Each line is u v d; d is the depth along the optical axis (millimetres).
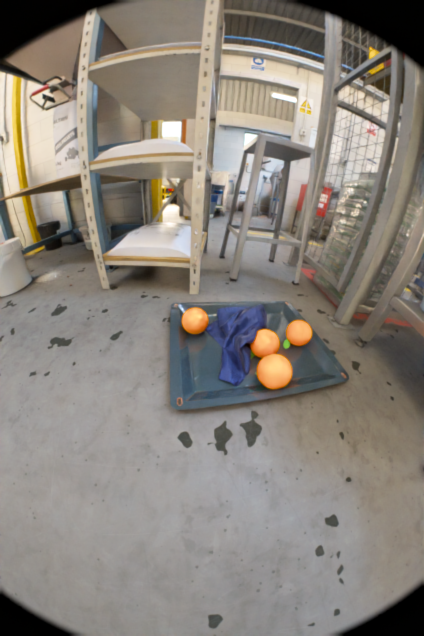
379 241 412
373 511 173
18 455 215
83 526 162
